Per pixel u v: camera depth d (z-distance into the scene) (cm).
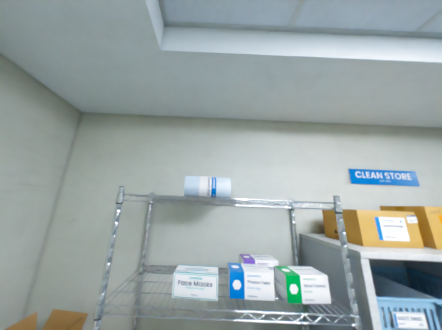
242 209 114.2
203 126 131.3
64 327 82.8
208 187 87.6
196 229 110.4
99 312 60.7
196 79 92.6
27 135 94.4
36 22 66.1
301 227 111.5
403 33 78.6
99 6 59.7
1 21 66.3
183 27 79.8
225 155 124.8
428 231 79.3
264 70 84.5
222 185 88.4
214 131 130.2
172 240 108.3
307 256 100.7
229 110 121.4
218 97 107.3
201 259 105.5
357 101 105.3
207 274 70.1
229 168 122.1
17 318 93.3
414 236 77.9
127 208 113.5
